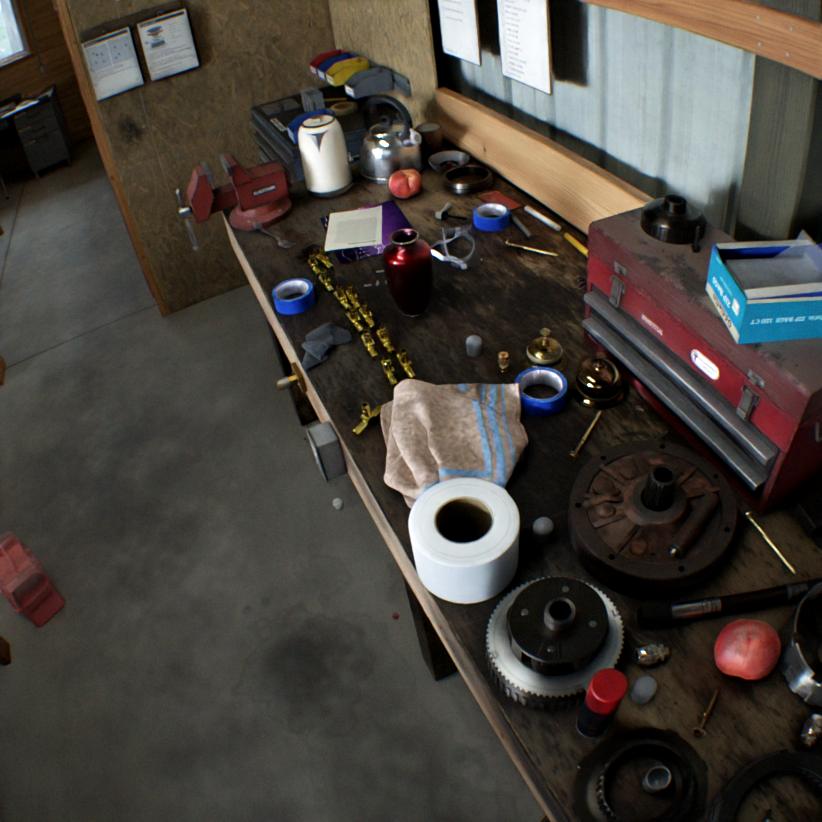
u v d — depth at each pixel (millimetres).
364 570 2054
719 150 1222
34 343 3254
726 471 1014
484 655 869
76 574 2125
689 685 785
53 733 1667
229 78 2650
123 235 4041
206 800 1519
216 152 2846
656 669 812
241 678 1806
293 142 2247
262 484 2360
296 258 1685
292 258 1688
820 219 1061
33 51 5054
